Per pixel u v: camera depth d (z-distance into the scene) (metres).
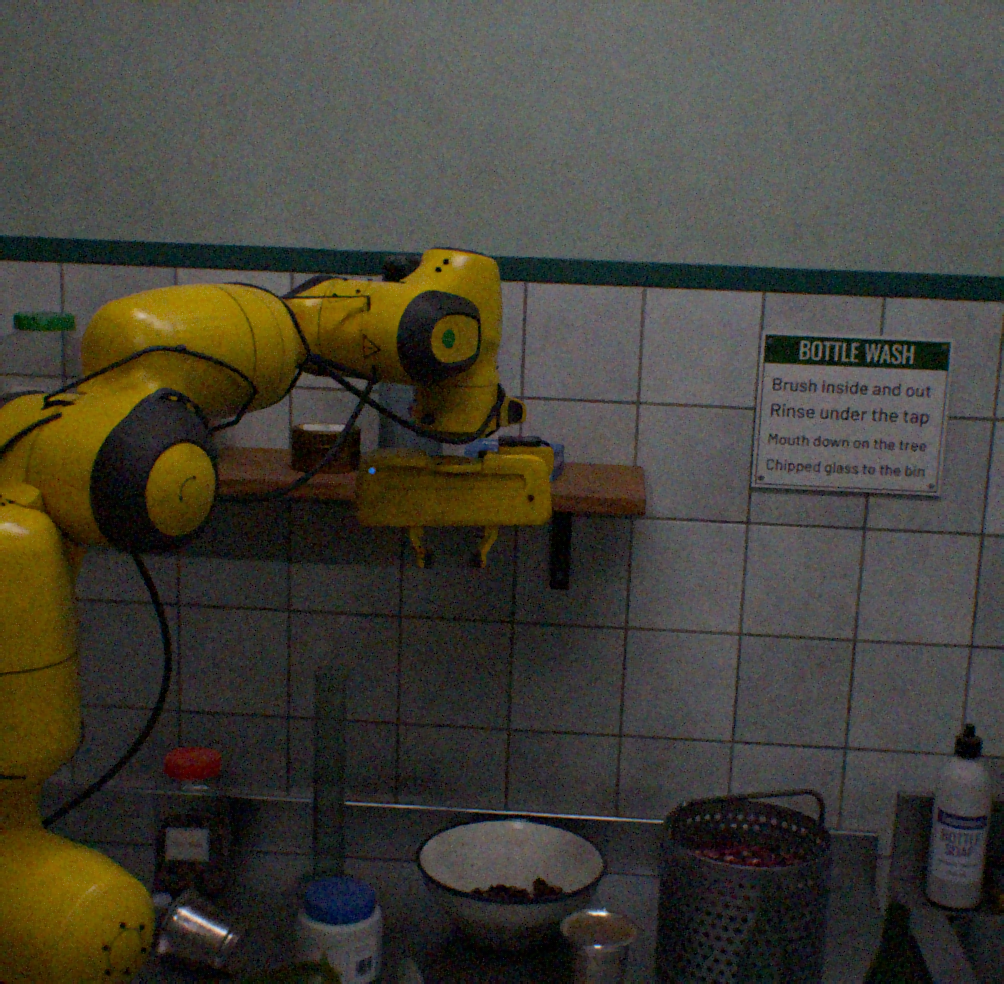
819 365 1.896
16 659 1.044
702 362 1.910
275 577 2.000
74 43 1.884
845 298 1.883
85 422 1.083
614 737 2.016
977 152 1.844
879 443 1.911
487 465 1.520
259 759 2.053
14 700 1.048
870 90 1.837
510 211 1.892
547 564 1.974
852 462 1.918
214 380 1.162
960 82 1.829
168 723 2.051
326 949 1.693
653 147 1.866
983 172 1.849
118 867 1.092
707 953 1.711
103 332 1.127
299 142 1.891
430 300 1.390
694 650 1.986
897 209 1.864
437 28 1.854
